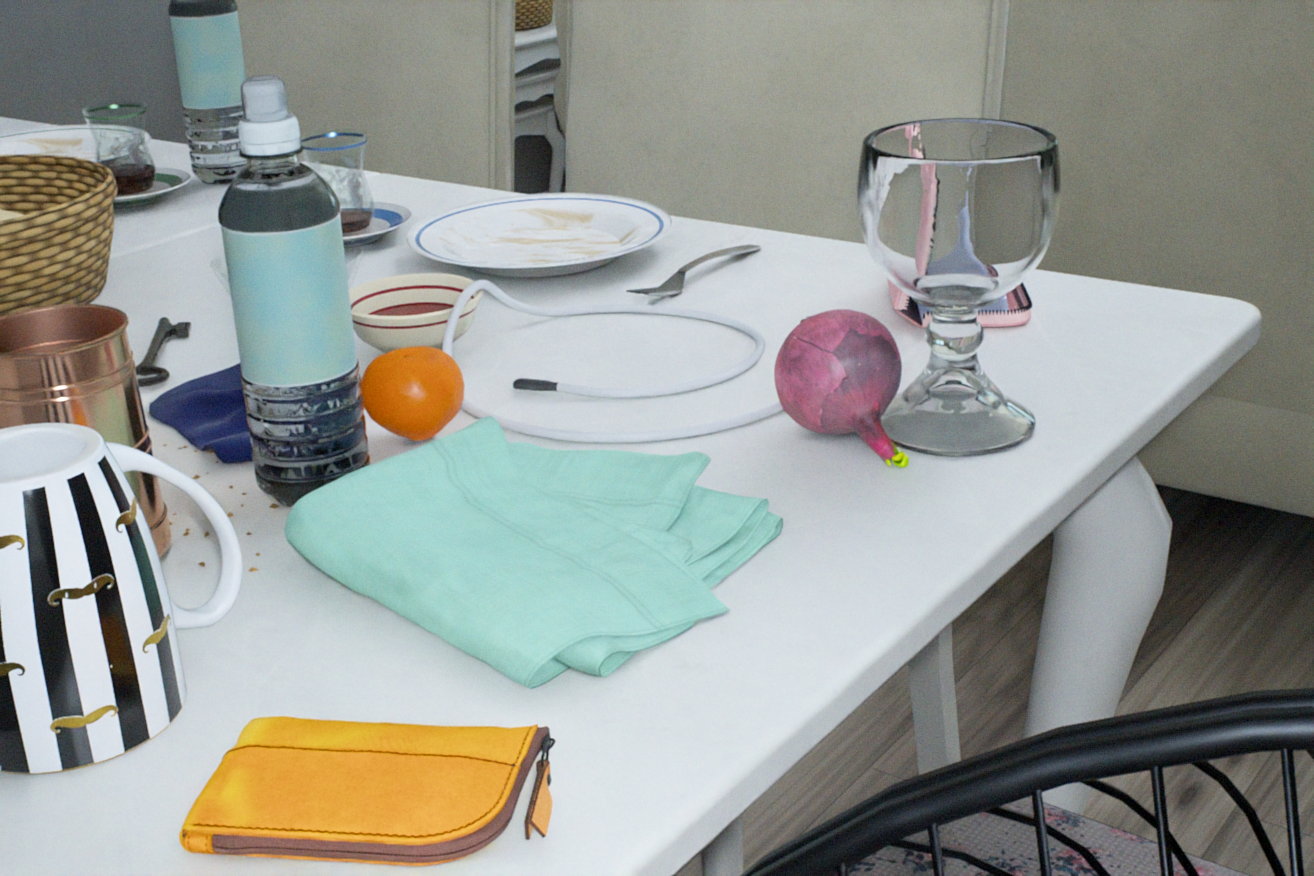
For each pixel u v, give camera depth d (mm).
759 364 1112
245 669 775
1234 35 2101
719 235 1395
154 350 1161
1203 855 1842
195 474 985
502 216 1421
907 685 2190
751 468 958
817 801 1964
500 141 1888
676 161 1741
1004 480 929
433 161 1928
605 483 912
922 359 1108
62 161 1374
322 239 880
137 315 1266
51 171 1384
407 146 1945
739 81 1679
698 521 871
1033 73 2279
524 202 1441
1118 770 244
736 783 684
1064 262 2380
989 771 255
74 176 1372
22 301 1225
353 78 1974
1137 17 2161
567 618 762
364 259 1376
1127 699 2136
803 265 1309
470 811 639
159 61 3288
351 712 737
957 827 1137
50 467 686
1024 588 2417
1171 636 2275
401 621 810
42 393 815
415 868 633
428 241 1345
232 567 791
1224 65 2125
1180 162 2215
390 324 1108
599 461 928
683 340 1162
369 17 1938
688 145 1728
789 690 738
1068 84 2257
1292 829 227
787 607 807
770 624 792
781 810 1951
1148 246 2295
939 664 1758
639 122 1757
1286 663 2199
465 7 1854
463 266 1346
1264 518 2590
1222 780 271
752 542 859
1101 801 1940
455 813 637
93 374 824
